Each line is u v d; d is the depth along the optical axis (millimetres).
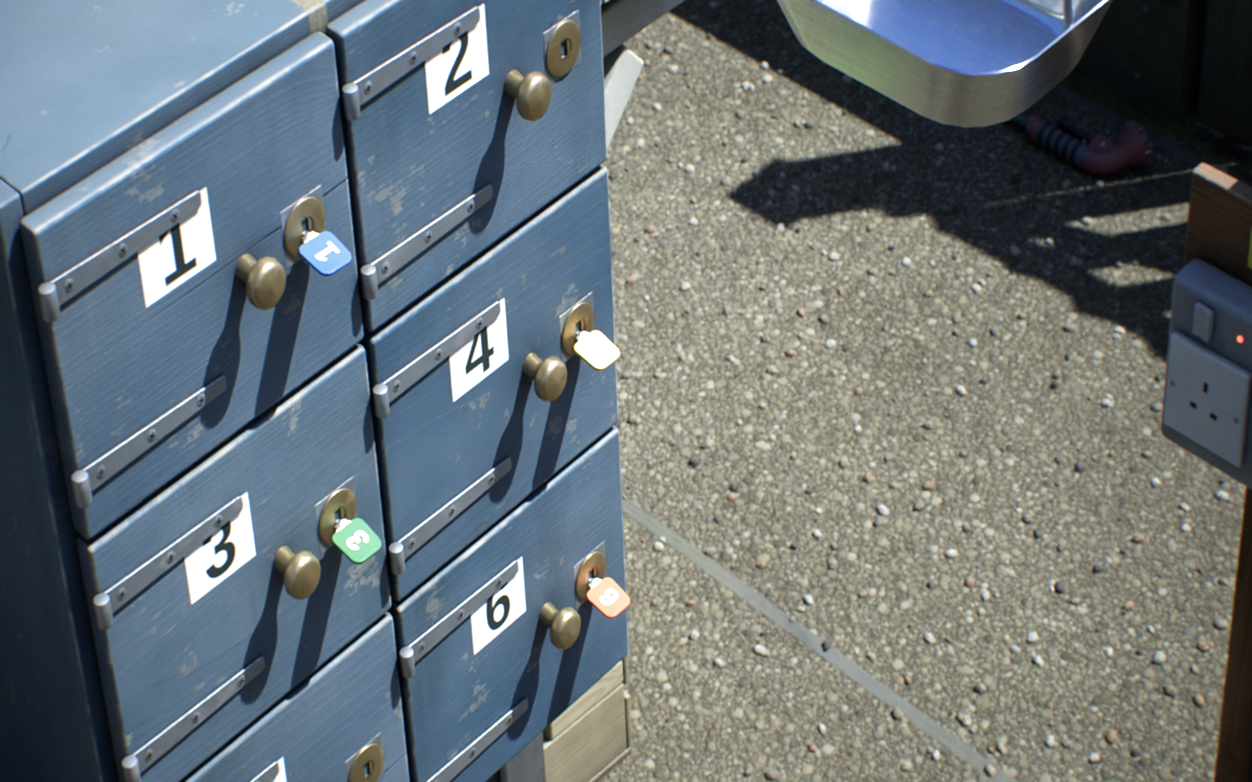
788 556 3329
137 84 1406
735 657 3205
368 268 1526
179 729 1538
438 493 1652
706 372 3601
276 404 1519
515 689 1787
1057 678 3152
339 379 1545
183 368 1444
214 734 1566
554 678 1818
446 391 1624
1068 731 3089
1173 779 3027
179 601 1504
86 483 1406
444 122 1539
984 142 3960
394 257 1543
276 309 1485
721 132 4015
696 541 3358
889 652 3198
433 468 1639
